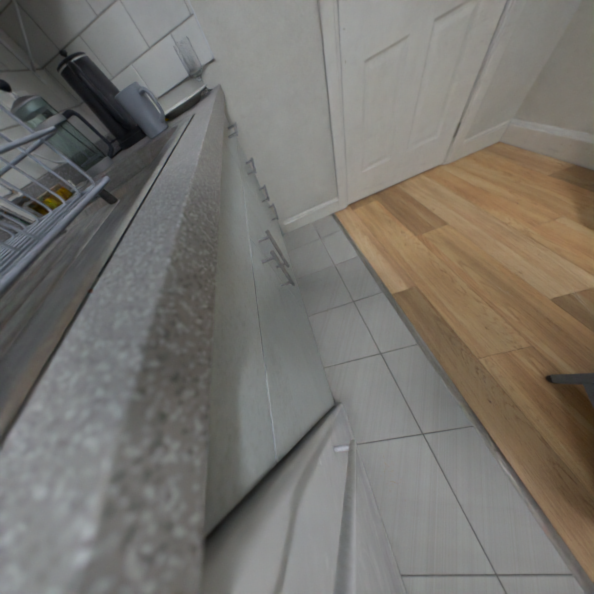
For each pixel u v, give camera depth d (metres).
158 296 0.079
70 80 0.566
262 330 0.272
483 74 0.888
